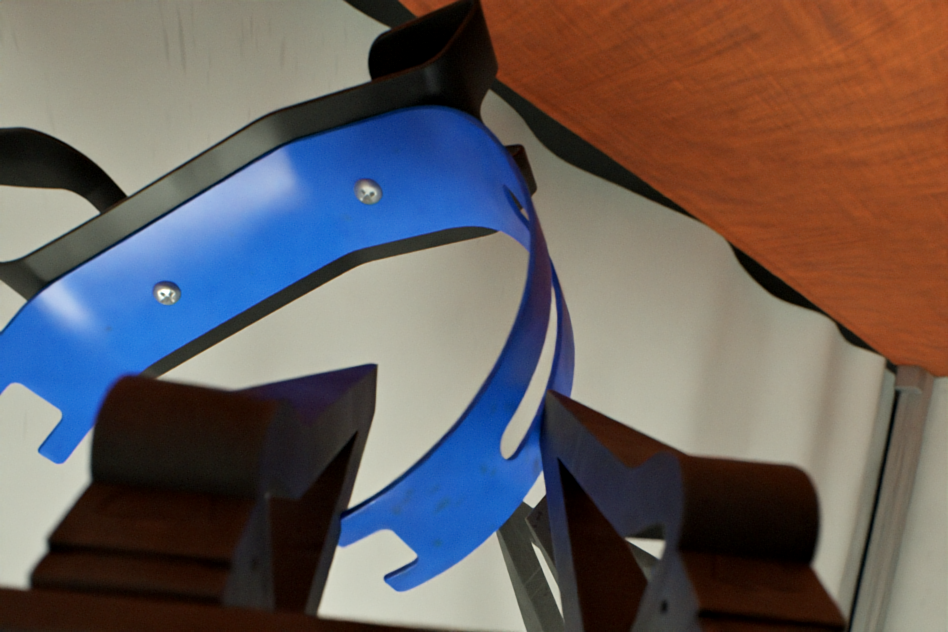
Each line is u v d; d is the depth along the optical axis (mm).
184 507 81
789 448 734
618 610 130
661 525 99
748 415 694
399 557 425
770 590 89
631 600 132
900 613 931
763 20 319
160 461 82
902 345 774
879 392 848
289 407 91
